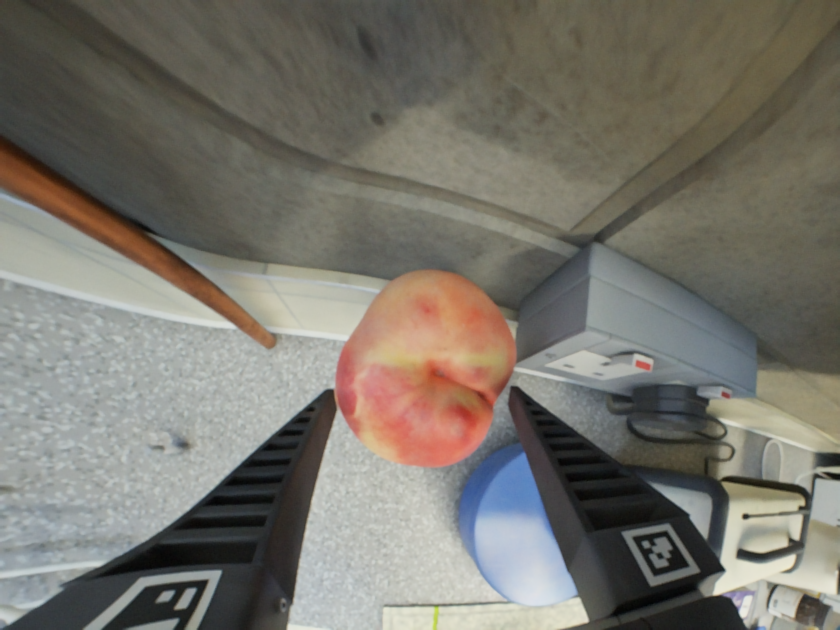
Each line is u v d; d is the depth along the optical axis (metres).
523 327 0.196
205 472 0.231
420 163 0.089
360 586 0.307
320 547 0.288
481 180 0.100
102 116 0.082
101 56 0.073
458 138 0.079
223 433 0.238
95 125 0.085
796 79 0.057
